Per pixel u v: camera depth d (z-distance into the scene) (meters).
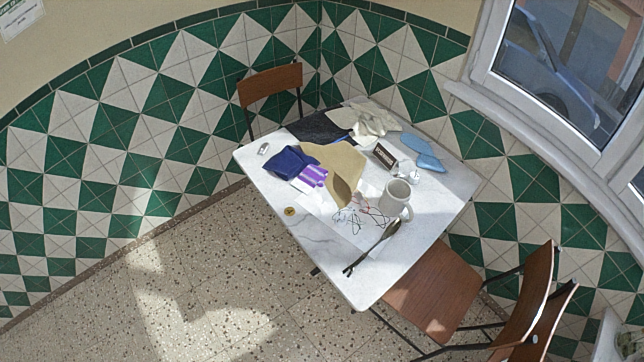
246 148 0.897
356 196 0.756
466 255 1.164
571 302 0.630
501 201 0.864
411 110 1.080
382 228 0.684
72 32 0.514
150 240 1.408
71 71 0.596
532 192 0.718
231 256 1.377
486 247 1.023
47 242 0.834
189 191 1.415
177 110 1.057
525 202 0.760
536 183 0.691
